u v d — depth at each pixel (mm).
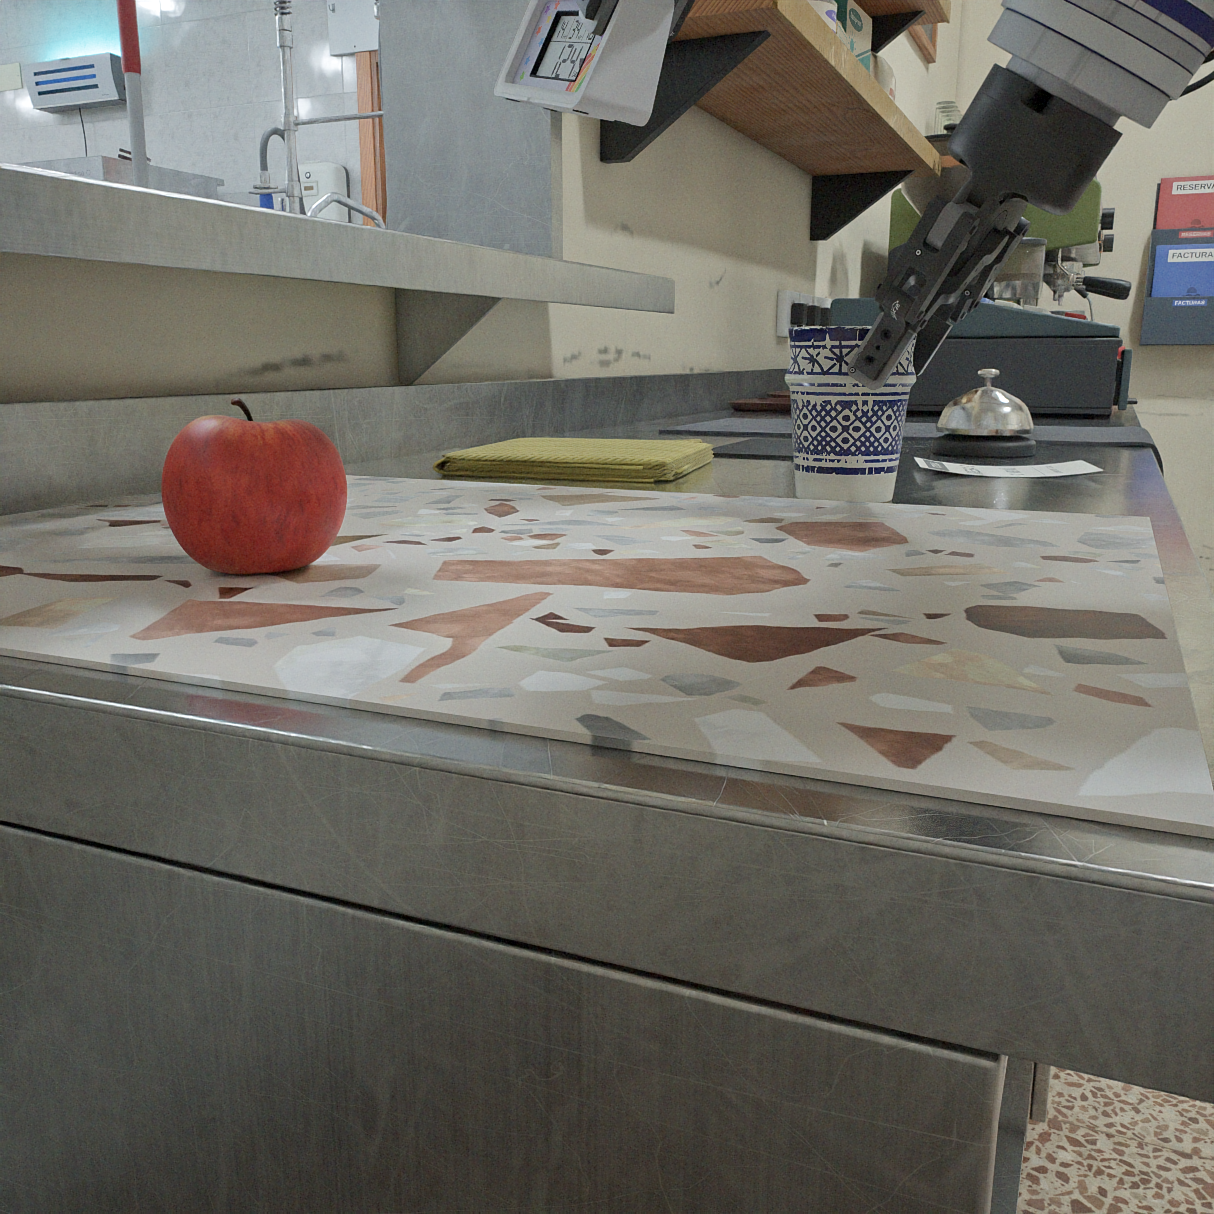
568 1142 251
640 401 1460
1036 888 197
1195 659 325
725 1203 238
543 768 239
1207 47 531
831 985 217
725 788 228
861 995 215
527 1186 259
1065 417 1572
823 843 212
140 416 706
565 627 352
